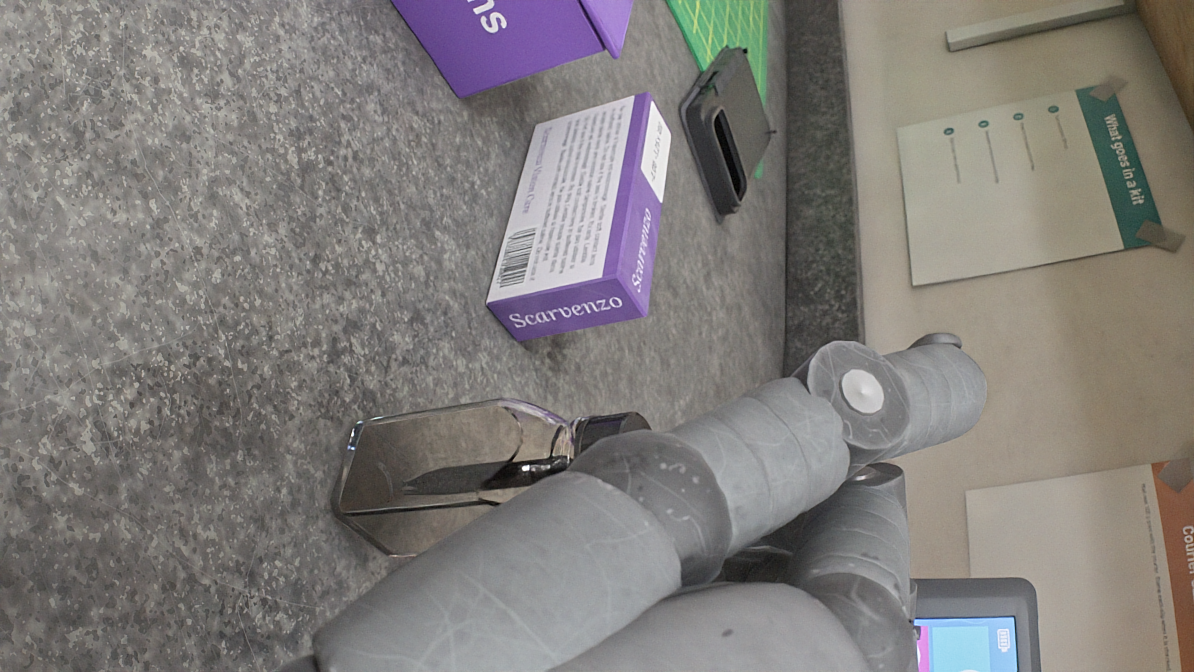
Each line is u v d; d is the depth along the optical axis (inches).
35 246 6.93
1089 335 24.01
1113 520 20.69
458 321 12.56
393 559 10.49
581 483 4.10
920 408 5.08
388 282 11.31
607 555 3.73
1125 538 20.28
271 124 9.82
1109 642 19.05
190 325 8.40
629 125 14.26
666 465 4.24
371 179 11.32
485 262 13.43
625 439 4.38
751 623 3.63
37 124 7.06
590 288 12.59
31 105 7.01
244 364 8.96
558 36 12.35
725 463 4.40
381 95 11.76
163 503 7.76
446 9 12.23
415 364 11.54
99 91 7.72
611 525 3.87
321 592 9.35
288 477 9.24
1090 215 26.14
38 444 6.69
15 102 6.86
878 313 27.83
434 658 3.25
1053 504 21.72
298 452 9.44
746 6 31.13
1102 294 24.53
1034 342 24.73
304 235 10.06
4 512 6.29
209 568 8.08
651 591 3.77
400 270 11.57
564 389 14.94
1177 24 24.39
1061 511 21.50
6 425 6.45
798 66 35.51
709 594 3.82
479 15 12.24
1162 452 21.09
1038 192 27.56
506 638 3.33
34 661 6.23
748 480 4.41
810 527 5.08
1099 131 27.79
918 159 30.71
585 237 13.08
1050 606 20.26
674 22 23.64
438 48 12.77
